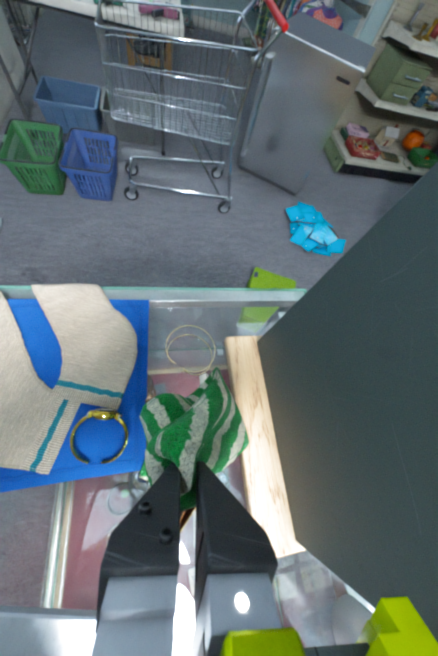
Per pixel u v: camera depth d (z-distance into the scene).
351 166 2.376
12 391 0.253
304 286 1.686
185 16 3.029
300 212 1.861
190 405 0.230
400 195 2.495
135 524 0.092
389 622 0.080
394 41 1.927
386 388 0.133
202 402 0.170
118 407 0.267
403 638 0.075
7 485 0.223
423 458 0.115
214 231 1.738
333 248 1.870
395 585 0.131
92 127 1.843
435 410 0.109
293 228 1.884
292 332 0.230
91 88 1.865
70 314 0.300
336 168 2.393
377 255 0.137
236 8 3.244
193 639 0.088
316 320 0.193
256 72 3.098
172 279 1.490
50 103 1.668
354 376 0.156
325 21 1.859
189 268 1.552
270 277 1.456
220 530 0.095
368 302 0.143
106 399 0.268
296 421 0.227
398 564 0.129
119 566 0.076
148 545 0.084
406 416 0.123
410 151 2.485
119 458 0.249
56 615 0.189
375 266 0.138
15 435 0.236
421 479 0.116
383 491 0.137
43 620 0.186
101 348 0.288
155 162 1.934
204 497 0.112
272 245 1.797
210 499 0.111
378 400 0.139
